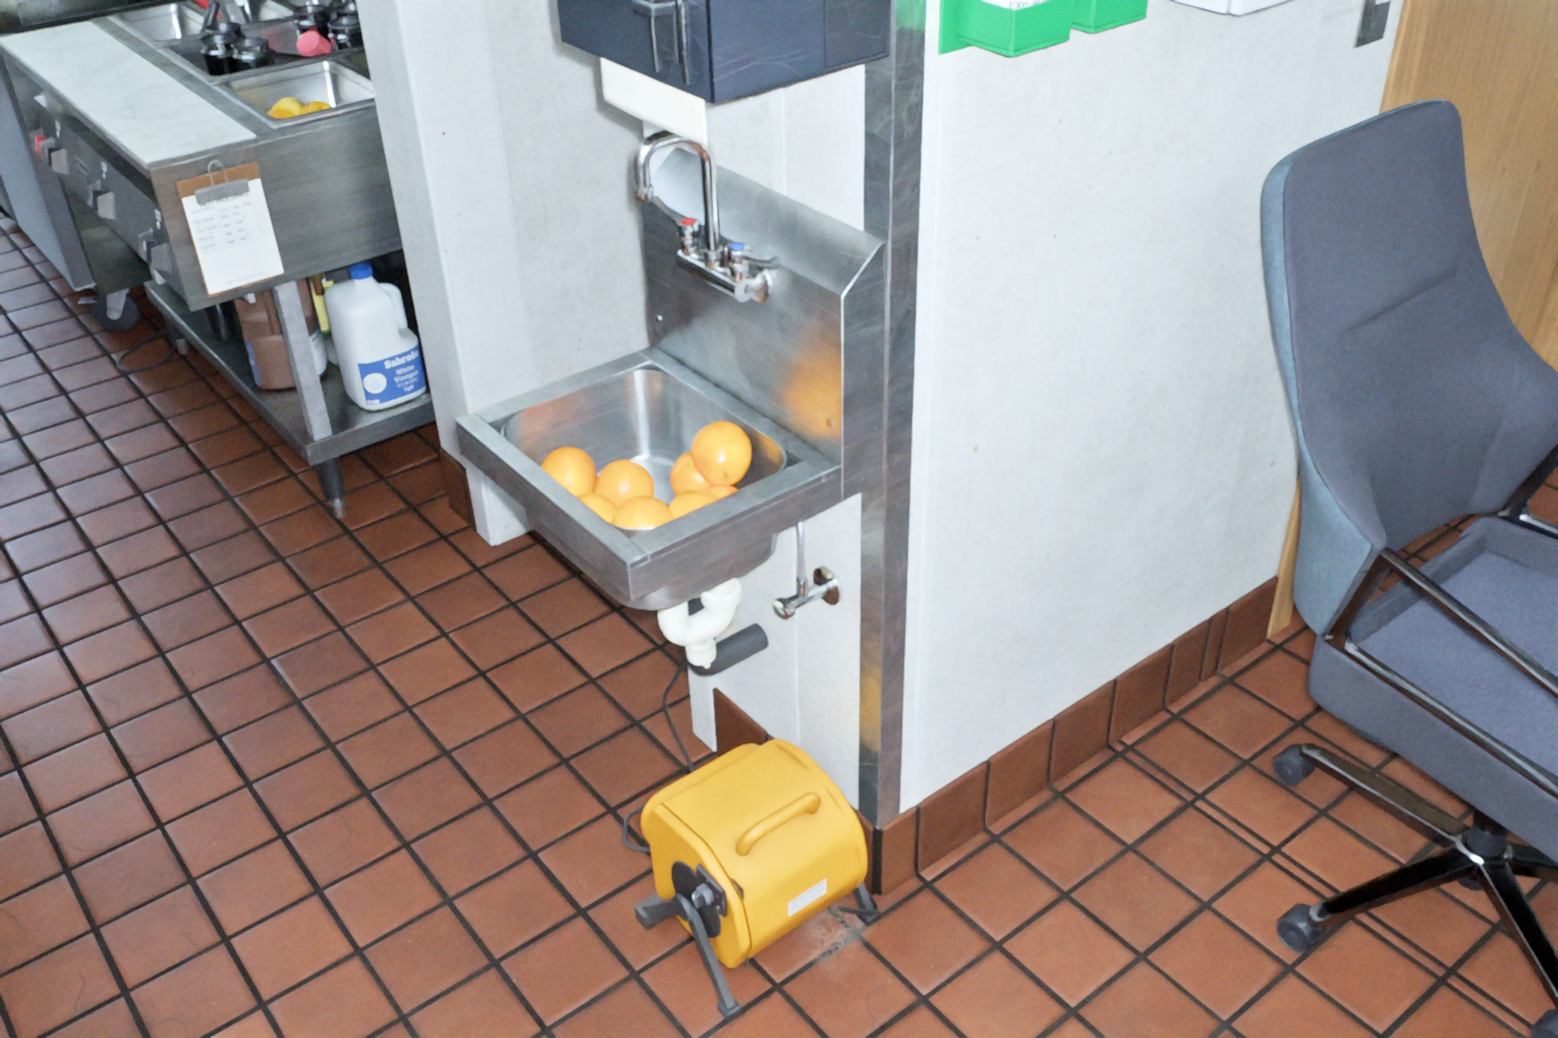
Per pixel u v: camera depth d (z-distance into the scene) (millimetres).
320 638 2780
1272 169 1768
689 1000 2065
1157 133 1811
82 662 2735
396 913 2210
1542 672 1617
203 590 2919
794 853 1989
